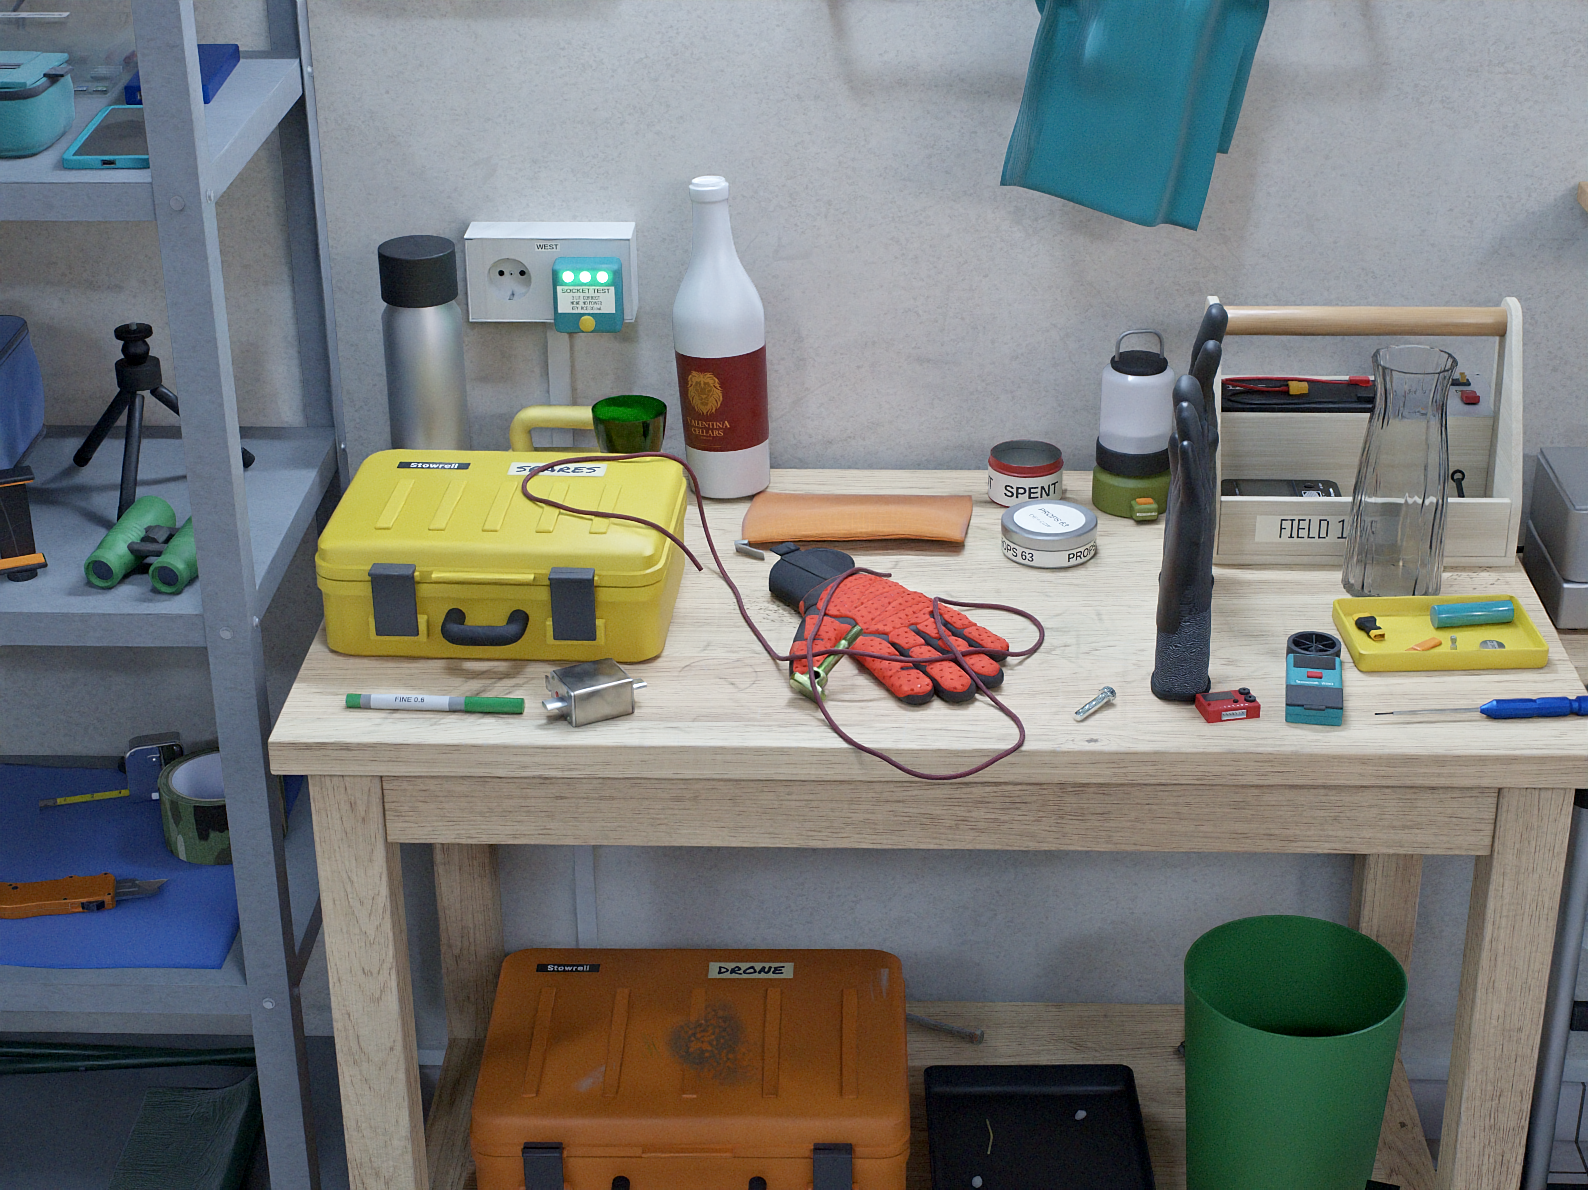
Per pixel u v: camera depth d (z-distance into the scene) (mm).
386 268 2240
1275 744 1918
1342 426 2241
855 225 2318
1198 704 1964
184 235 1903
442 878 2535
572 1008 2401
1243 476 2264
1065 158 2201
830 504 2314
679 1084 2295
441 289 2248
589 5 2241
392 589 2010
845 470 2394
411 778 1977
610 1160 2266
